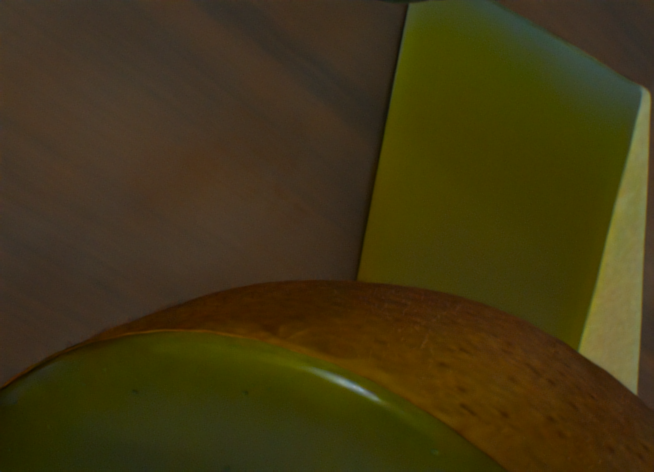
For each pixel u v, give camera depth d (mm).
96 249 361
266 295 82
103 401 79
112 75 341
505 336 82
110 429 80
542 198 337
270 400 74
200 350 76
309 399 73
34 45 328
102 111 344
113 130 348
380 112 385
